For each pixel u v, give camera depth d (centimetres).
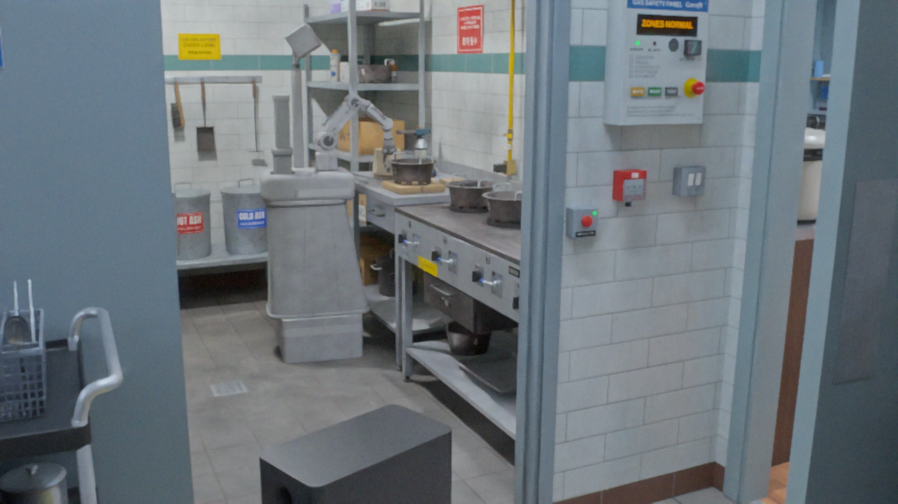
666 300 264.8
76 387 155.3
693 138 256.1
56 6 166.3
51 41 167.3
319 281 409.7
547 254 240.8
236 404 360.8
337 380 389.6
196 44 510.8
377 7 463.0
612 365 260.8
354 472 212.3
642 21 229.3
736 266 272.5
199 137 519.1
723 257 271.4
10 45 164.2
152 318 187.5
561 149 235.4
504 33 398.1
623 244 252.9
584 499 267.5
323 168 407.1
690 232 263.2
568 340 251.5
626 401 266.4
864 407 137.3
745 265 267.2
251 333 456.1
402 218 365.3
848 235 126.8
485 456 314.9
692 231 263.5
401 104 524.4
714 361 279.4
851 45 120.0
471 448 321.4
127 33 173.1
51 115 170.1
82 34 169.5
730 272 274.1
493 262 290.7
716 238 268.4
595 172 243.2
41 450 131.6
